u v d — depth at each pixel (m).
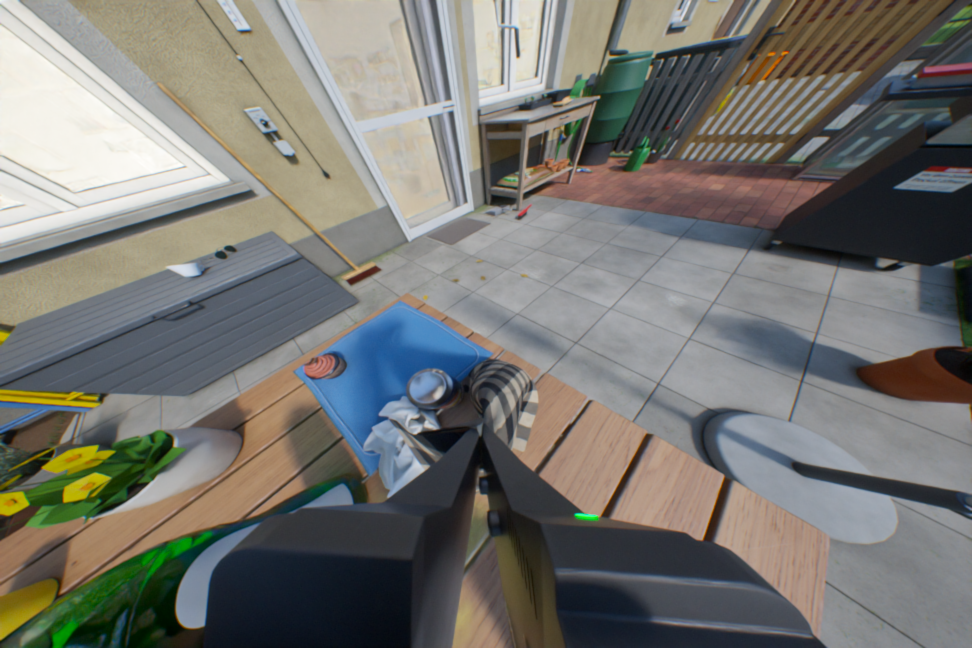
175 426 1.085
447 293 1.505
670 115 2.603
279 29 0.915
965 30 1.375
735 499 0.231
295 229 1.434
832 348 0.930
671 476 0.249
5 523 0.778
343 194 1.482
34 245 0.859
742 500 0.229
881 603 0.522
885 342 0.919
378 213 1.727
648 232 1.685
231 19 0.831
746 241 1.466
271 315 1.189
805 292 1.136
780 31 1.705
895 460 0.680
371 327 0.473
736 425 0.749
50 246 0.882
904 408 0.763
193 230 1.138
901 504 0.622
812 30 1.632
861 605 0.525
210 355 1.119
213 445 0.297
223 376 1.264
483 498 0.258
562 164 2.256
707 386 0.894
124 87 0.790
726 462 0.691
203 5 0.785
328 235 1.590
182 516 0.285
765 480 0.647
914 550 0.566
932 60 1.487
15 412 1.151
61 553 0.275
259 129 1.048
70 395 1.162
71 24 0.677
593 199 2.200
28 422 1.209
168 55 0.803
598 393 0.930
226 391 1.189
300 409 0.366
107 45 0.728
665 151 2.651
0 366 0.749
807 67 1.746
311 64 1.021
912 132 0.982
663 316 1.150
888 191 0.953
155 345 0.940
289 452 0.321
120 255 1.037
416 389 0.253
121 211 0.992
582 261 1.550
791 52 1.740
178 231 1.106
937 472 0.652
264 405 0.380
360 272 1.680
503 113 1.834
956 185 0.855
